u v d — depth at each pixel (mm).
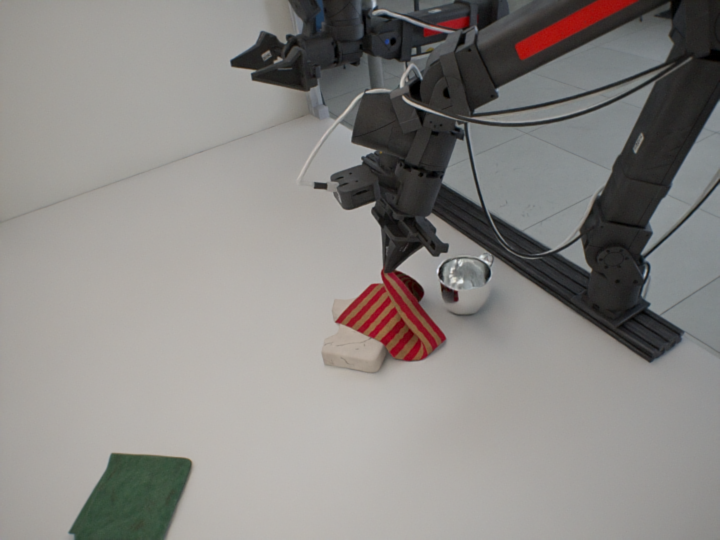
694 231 2152
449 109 543
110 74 1104
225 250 957
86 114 1118
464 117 511
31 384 760
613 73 3451
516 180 2606
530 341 710
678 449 571
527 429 610
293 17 1229
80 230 1072
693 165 2520
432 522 543
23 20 986
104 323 843
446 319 759
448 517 545
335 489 583
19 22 984
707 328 1766
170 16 1108
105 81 1106
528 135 2944
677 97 506
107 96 1122
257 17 1199
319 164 1165
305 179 1121
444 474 581
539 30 490
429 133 574
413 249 675
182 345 784
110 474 617
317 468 605
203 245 978
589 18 477
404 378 688
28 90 1044
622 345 686
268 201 1071
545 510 538
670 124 523
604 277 664
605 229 607
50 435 686
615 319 686
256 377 719
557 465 573
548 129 2971
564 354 686
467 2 951
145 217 1080
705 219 2202
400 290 709
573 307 738
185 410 691
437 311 774
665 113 518
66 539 576
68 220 1109
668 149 539
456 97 532
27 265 997
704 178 2428
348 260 891
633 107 3051
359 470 596
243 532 558
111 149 1179
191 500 593
